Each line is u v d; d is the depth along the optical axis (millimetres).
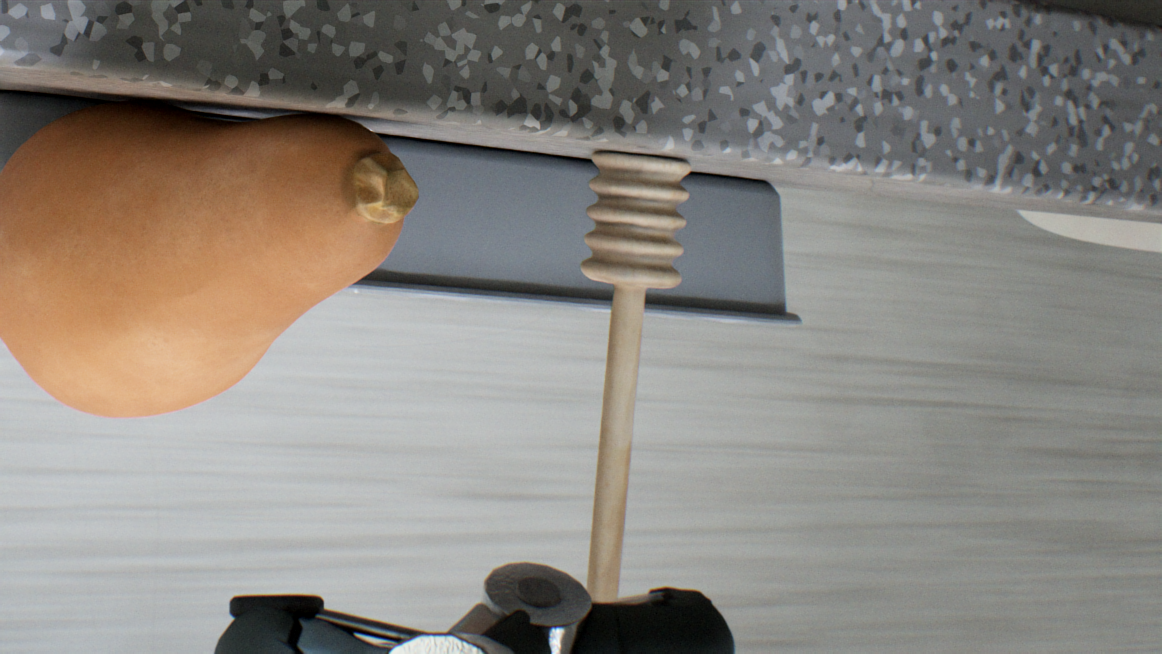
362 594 884
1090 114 396
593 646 269
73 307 382
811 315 1022
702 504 983
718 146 348
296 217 342
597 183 387
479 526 916
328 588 876
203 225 358
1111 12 459
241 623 225
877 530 1042
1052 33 391
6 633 801
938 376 1066
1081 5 454
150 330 377
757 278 536
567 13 332
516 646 262
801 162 358
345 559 880
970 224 1081
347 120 354
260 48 302
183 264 364
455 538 910
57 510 813
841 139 362
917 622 1055
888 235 1050
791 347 1014
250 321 368
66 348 387
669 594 280
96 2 289
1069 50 393
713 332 989
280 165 345
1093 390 1128
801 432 1017
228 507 852
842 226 1034
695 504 981
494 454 921
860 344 1038
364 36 312
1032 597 1100
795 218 1017
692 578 979
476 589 915
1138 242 1032
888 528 1046
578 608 271
